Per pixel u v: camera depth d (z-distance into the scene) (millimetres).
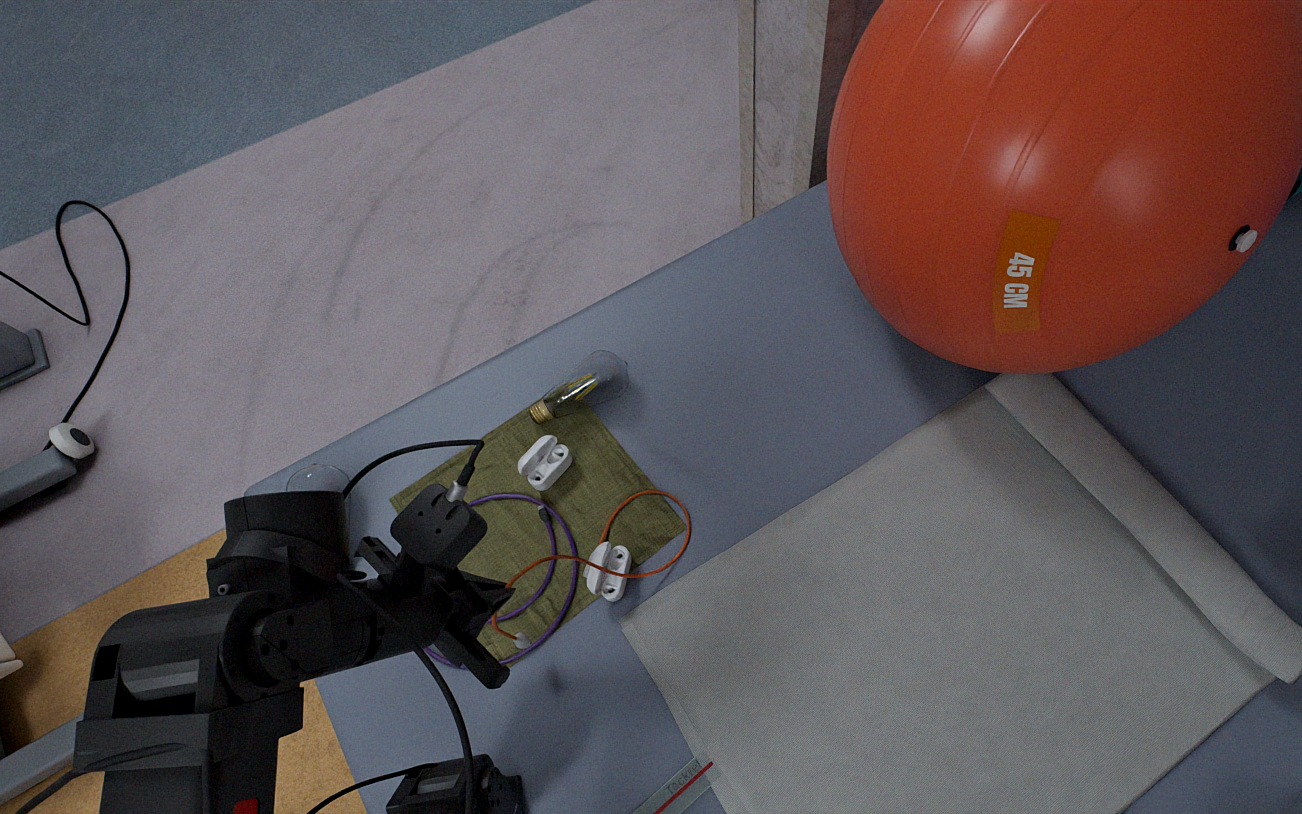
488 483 783
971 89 501
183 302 1510
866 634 713
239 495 1331
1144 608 723
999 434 803
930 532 756
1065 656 704
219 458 1362
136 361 1451
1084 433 764
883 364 846
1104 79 465
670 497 774
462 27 1869
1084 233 510
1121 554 746
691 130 1716
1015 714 682
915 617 720
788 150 1032
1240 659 702
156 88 1775
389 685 697
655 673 699
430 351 1461
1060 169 491
